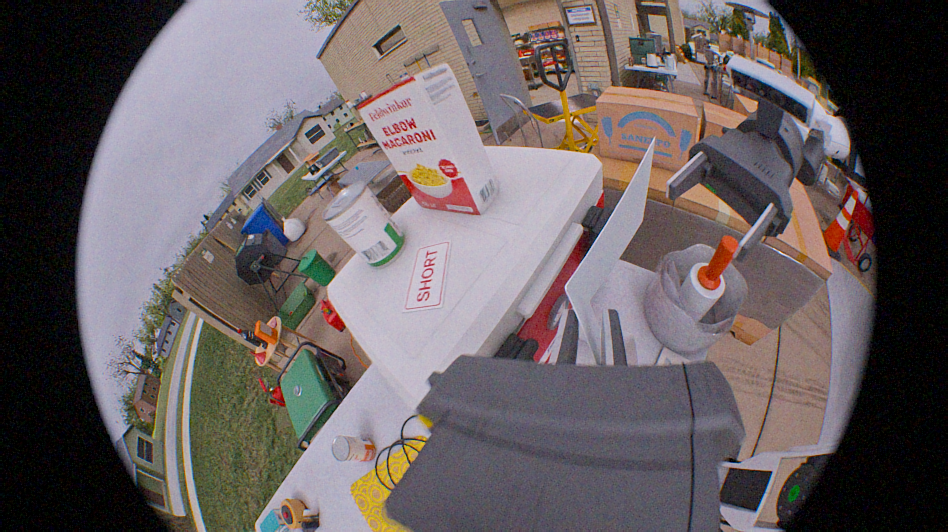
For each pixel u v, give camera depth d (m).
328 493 0.414
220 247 2.165
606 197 0.859
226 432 1.564
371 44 3.057
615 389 0.054
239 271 1.930
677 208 0.649
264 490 1.010
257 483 1.045
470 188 0.264
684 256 0.764
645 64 1.826
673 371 0.051
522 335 0.282
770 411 0.425
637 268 0.532
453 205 0.307
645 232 0.843
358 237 0.260
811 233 0.249
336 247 2.818
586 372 0.064
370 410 0.556
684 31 4.427
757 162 0.088
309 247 3.277
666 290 0.468
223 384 2.157
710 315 0.382
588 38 1.575
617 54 1.942
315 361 1.228
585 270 0.132
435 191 0.301
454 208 0.313
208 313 1.241
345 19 2.522
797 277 0.317
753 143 0.094
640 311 0.470
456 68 2.934
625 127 0.682
